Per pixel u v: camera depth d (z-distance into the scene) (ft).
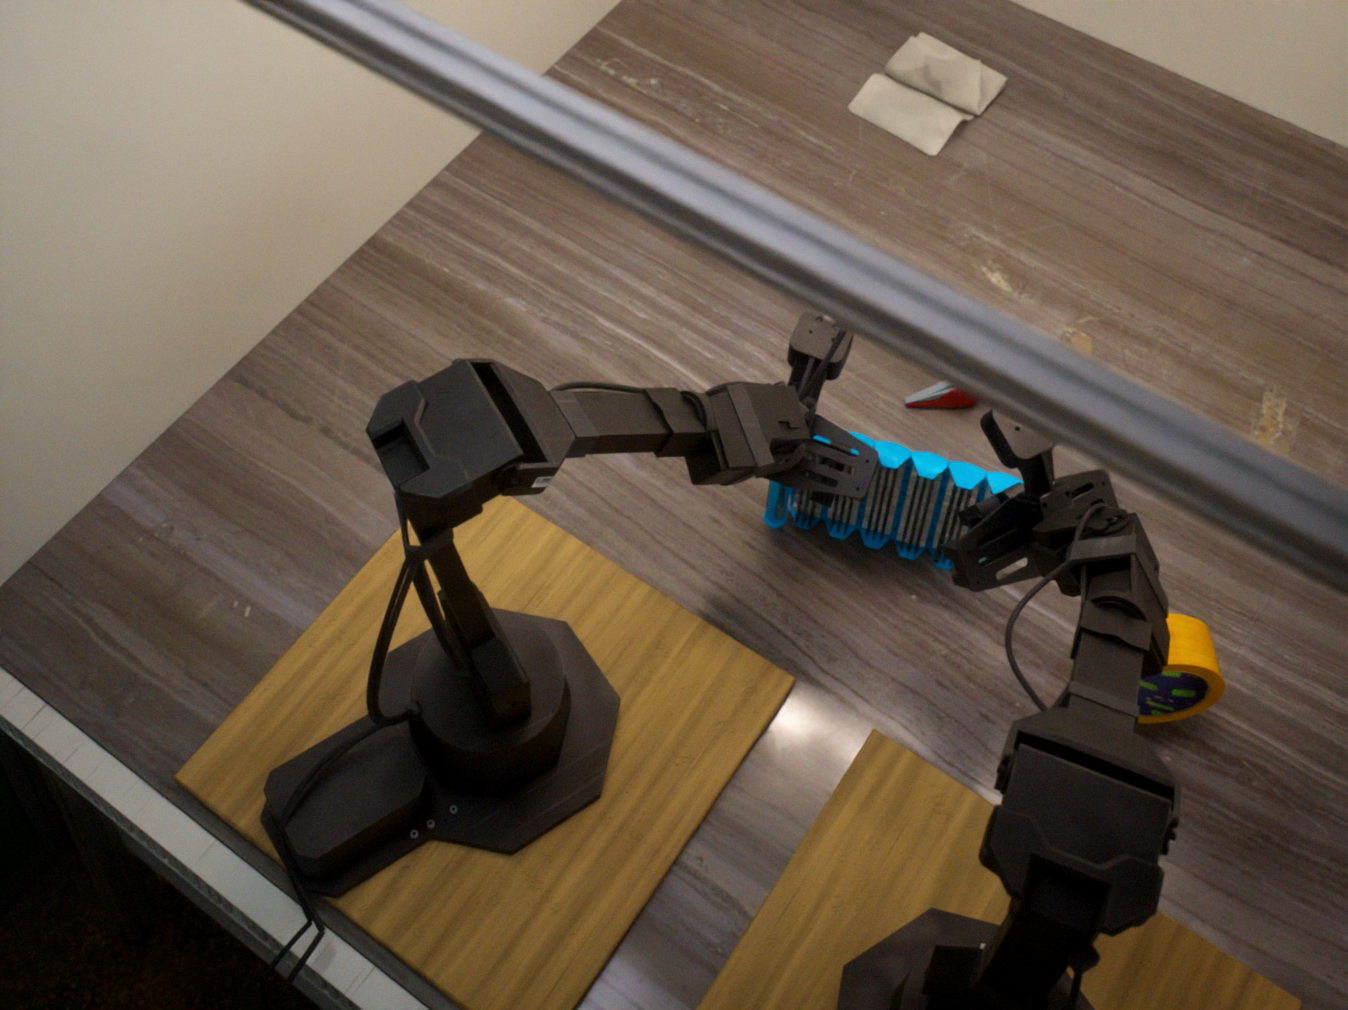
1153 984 4.568
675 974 4.605
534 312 6.108
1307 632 5.307
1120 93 6.895
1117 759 3.519
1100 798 3.408
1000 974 3.792
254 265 5.777
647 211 1.961
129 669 5.173
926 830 4.838
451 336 6.031
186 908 6.952
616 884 4.726
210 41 5.091
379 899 4.690
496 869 4.749
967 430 5.794
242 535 5.486
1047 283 6.228
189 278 5.501
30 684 5.136
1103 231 6.400
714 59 6.996
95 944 6.854
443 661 4.875
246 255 5.713
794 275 1.893
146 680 5.150
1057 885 3.366
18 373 4.997
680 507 5.577
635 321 6.087
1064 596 5.379
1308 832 4.887
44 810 6.825
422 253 6.284
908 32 7.121
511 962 4.584
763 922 4.662
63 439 5.306
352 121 5.907
